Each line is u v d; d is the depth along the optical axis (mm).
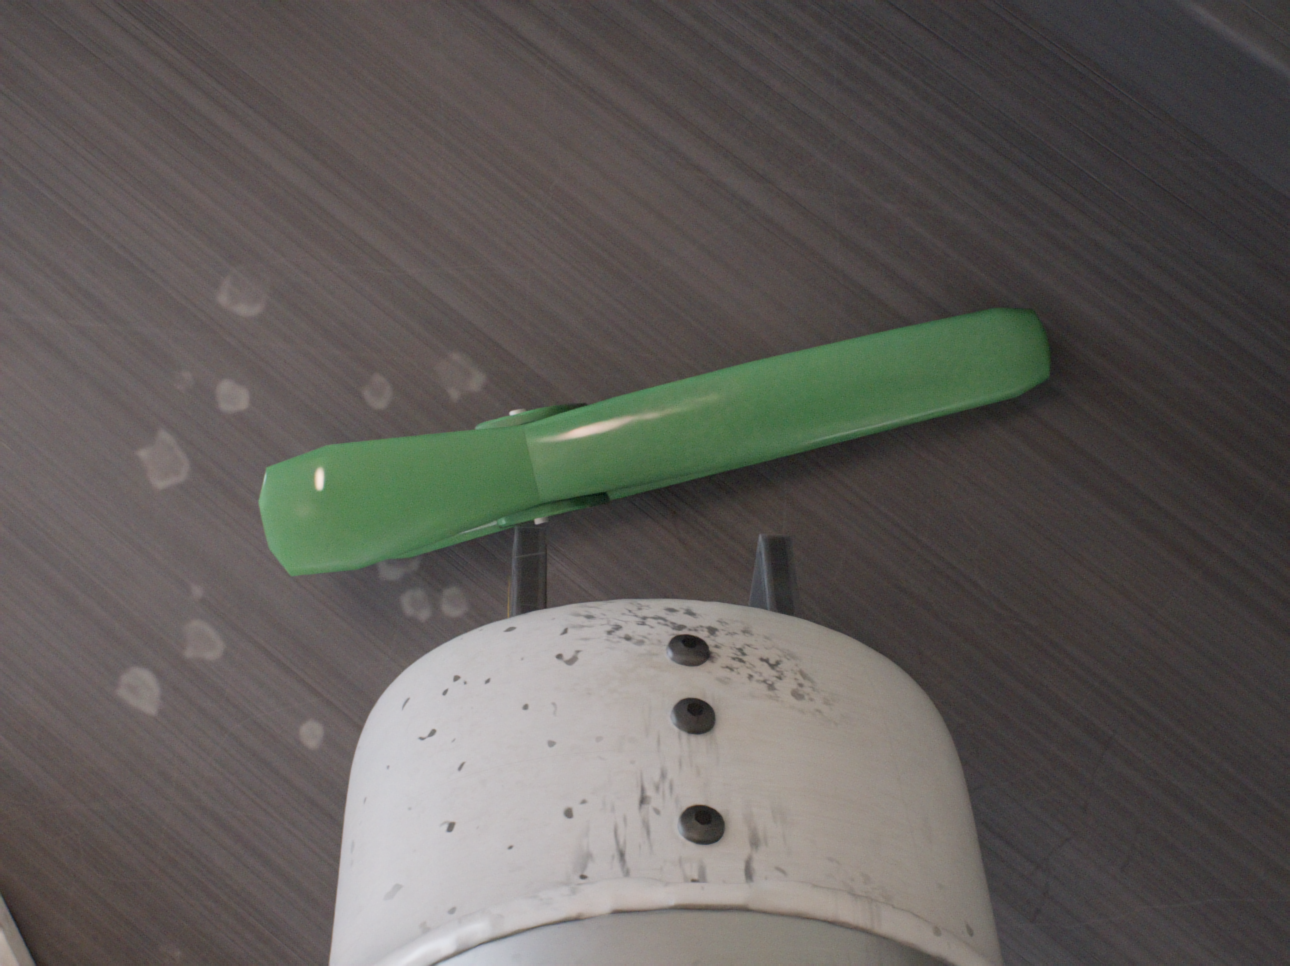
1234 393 276
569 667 216
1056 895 283
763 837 198
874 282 286
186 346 308
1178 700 279
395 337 301
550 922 177
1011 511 283
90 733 313
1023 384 274
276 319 305
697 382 277
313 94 303
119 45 309
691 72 291
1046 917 283
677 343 292
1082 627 281
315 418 304
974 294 283
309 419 304
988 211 282
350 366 303
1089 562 281
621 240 294
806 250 288
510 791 204
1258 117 241
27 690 316
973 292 283
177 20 307
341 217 303
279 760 307
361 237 302
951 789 221
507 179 297
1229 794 278
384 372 302
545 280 296
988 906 214
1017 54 281
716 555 292
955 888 207
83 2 310
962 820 219
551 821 200
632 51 292
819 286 288
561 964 173
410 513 277
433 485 278
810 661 221
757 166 289
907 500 286
